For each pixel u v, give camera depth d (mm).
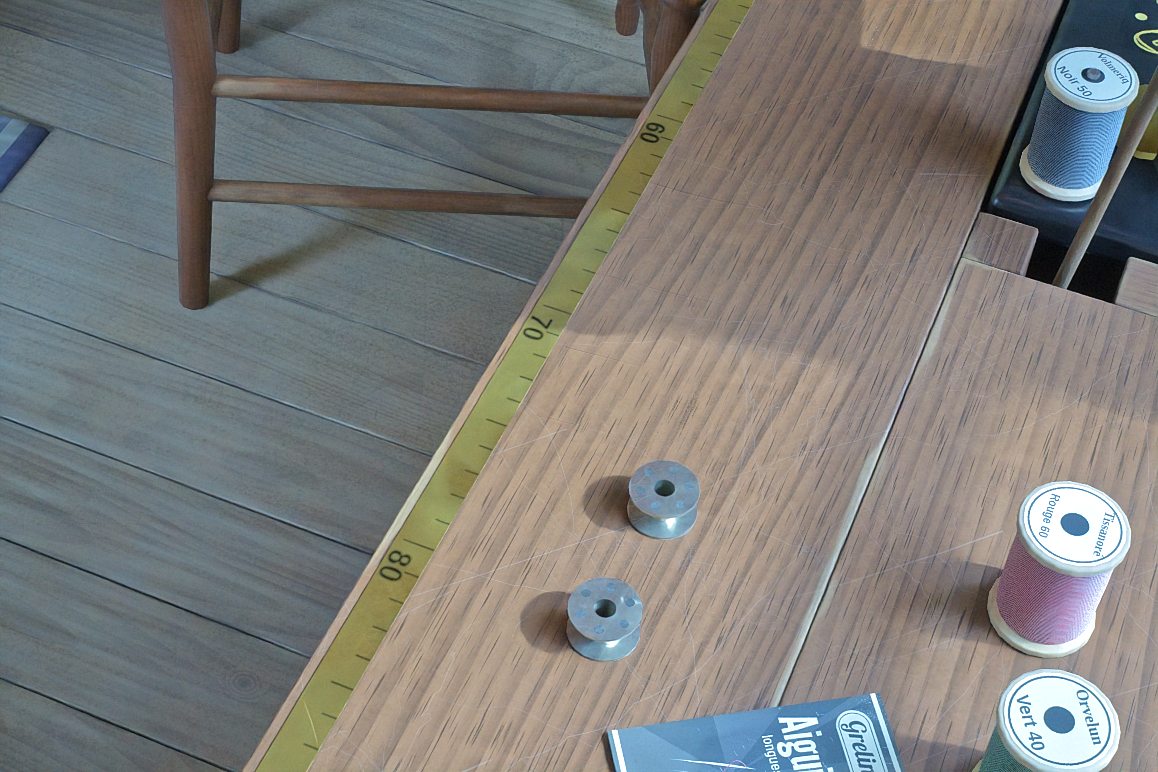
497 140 1773
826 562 538
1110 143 616
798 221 628
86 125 1768
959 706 509
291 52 1846
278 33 1864
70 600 1425
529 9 1901
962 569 538
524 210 1524
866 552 541
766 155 649
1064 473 562
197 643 1404
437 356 1595
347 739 496
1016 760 457
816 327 597
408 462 1521
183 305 1617
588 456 561
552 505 548
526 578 531
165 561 1451
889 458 564
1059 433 572
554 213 1524
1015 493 557
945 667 517
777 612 527
